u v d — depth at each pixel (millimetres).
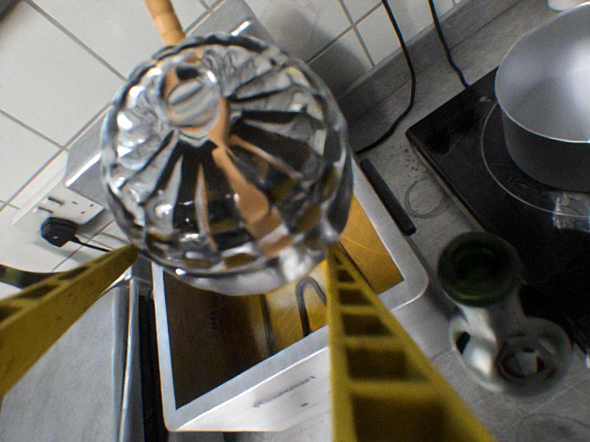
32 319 96
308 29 535
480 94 459
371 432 66
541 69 397
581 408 333
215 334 447
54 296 104
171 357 366
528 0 558
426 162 478
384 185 357
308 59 570
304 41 547
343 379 67
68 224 616
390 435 66
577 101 385
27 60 455
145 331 513
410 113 588
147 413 441
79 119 531
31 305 98
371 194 318
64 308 108
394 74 601
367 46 583
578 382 342
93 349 479
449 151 448
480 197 403
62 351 517
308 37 544
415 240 492
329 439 442
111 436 395
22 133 520
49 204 582
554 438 334
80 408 443
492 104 444
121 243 740
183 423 321
